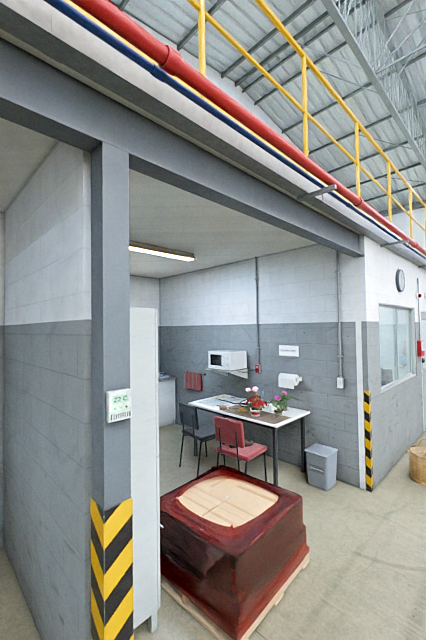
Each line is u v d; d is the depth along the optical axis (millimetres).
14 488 2287
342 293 3541
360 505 3057
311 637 1768
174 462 4100
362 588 2092
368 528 2709
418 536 2597
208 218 2836
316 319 3768
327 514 2919
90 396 1380
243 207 1958
